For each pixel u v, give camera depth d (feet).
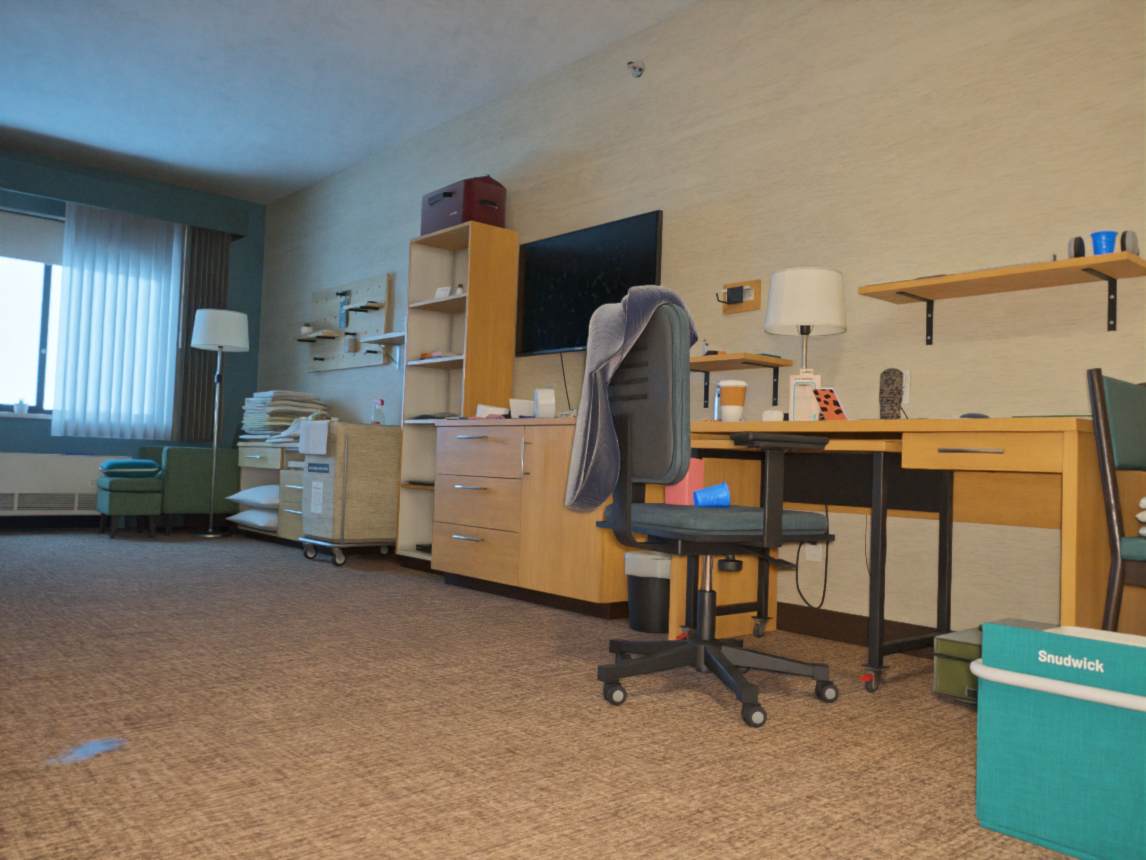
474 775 5.713
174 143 19.819
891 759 6.349
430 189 18.226
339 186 21.274
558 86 15.327
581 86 14.875
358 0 13.289
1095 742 4.747
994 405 9.539
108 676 7.827
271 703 7.177
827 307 10.128
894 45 10.645
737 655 7.941
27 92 17.248
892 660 9.749
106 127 18.982
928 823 5.203
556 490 12.181
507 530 12.941
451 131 17.759
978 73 9.867
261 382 24.083
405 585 14.060
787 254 11.623
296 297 22.726
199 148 20.087
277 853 4.497
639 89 13.842
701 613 7.985
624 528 7.561
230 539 20.302
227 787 5.352
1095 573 7.348
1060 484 8.852
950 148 10.059
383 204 19.642
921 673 9.159
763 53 12.092
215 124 18.569
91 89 16.986
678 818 5.138
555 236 14.407
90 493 21.011
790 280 10.237
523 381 15.602
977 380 9.689
